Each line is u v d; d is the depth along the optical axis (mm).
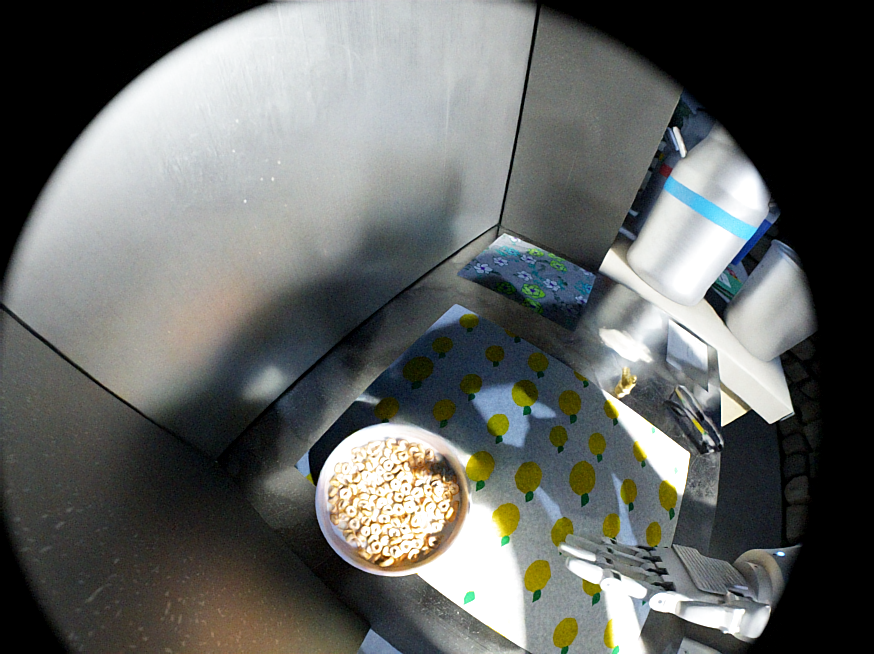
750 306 426
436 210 448
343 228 322
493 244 629
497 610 264
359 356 450
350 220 322
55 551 52
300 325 367
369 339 468
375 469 306
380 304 494
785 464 964
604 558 181
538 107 388
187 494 193
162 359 223
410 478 300
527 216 615
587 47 244
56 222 92
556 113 378
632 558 179
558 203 535
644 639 223
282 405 408
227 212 198
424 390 412
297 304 341
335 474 307
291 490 344
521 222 639
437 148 344
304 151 213
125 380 197
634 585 147
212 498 235
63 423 98
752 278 412
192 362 256
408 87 233
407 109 258
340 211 301
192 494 202
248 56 115
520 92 378
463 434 376
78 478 87
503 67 301
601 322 493
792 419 1019
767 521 846
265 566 208
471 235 612
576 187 477
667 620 229
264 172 199
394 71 206
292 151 204
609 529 300
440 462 312
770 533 810
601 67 259
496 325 478
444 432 379
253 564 193
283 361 379
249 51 112
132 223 138
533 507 323
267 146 183
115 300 157
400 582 288
